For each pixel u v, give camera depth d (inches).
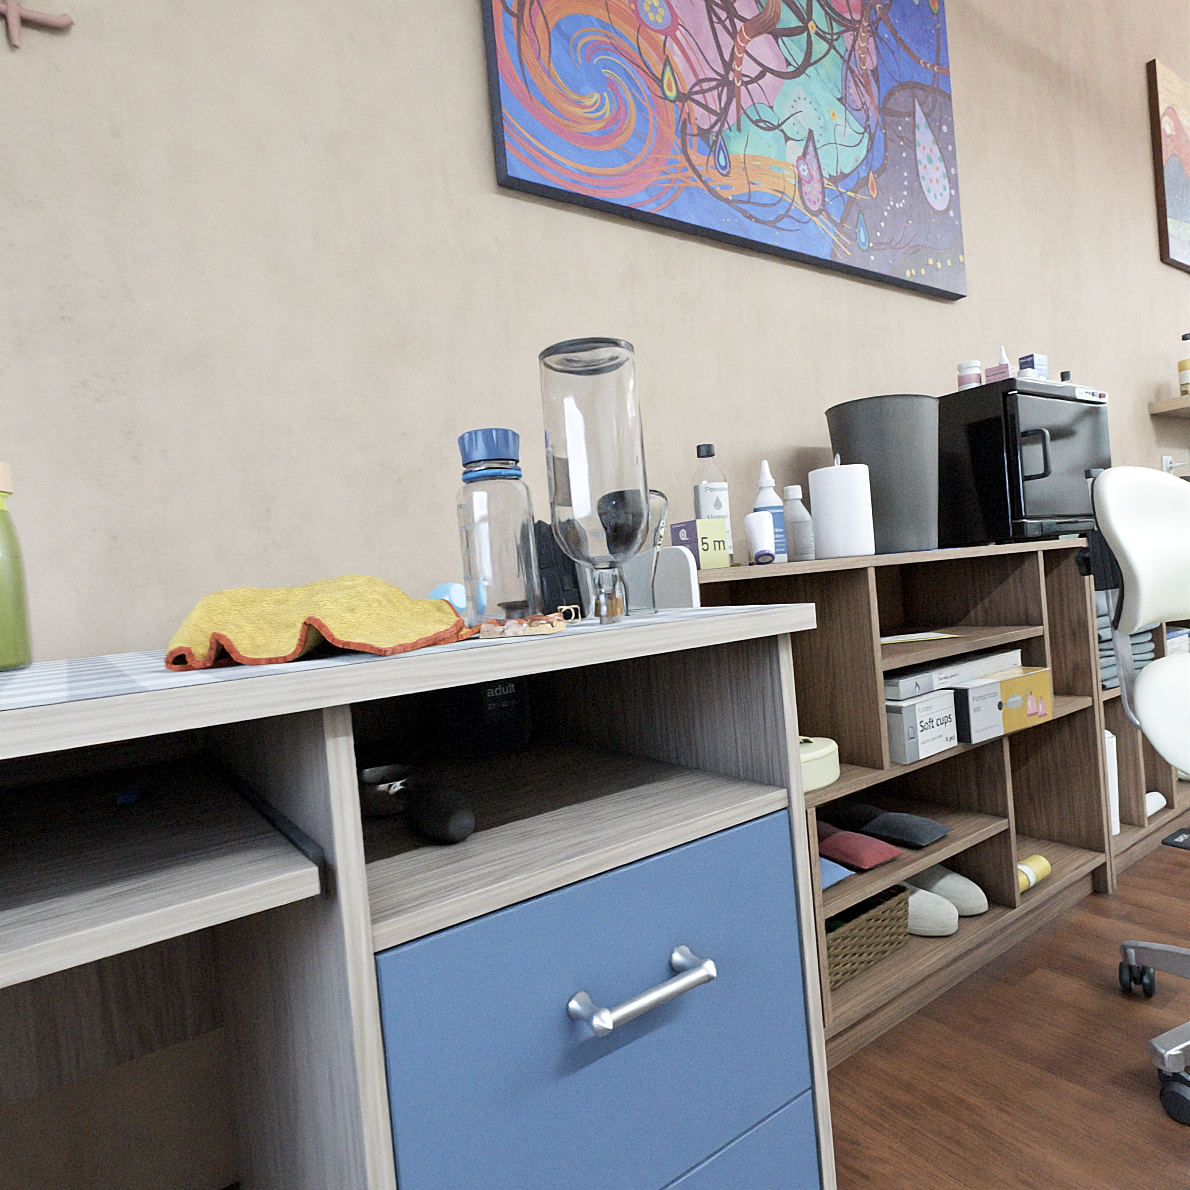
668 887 23.47
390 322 45.44
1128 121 108.62
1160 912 63.26
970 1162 39.16
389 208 45.65
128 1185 36.56
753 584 57.64
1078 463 68.92
